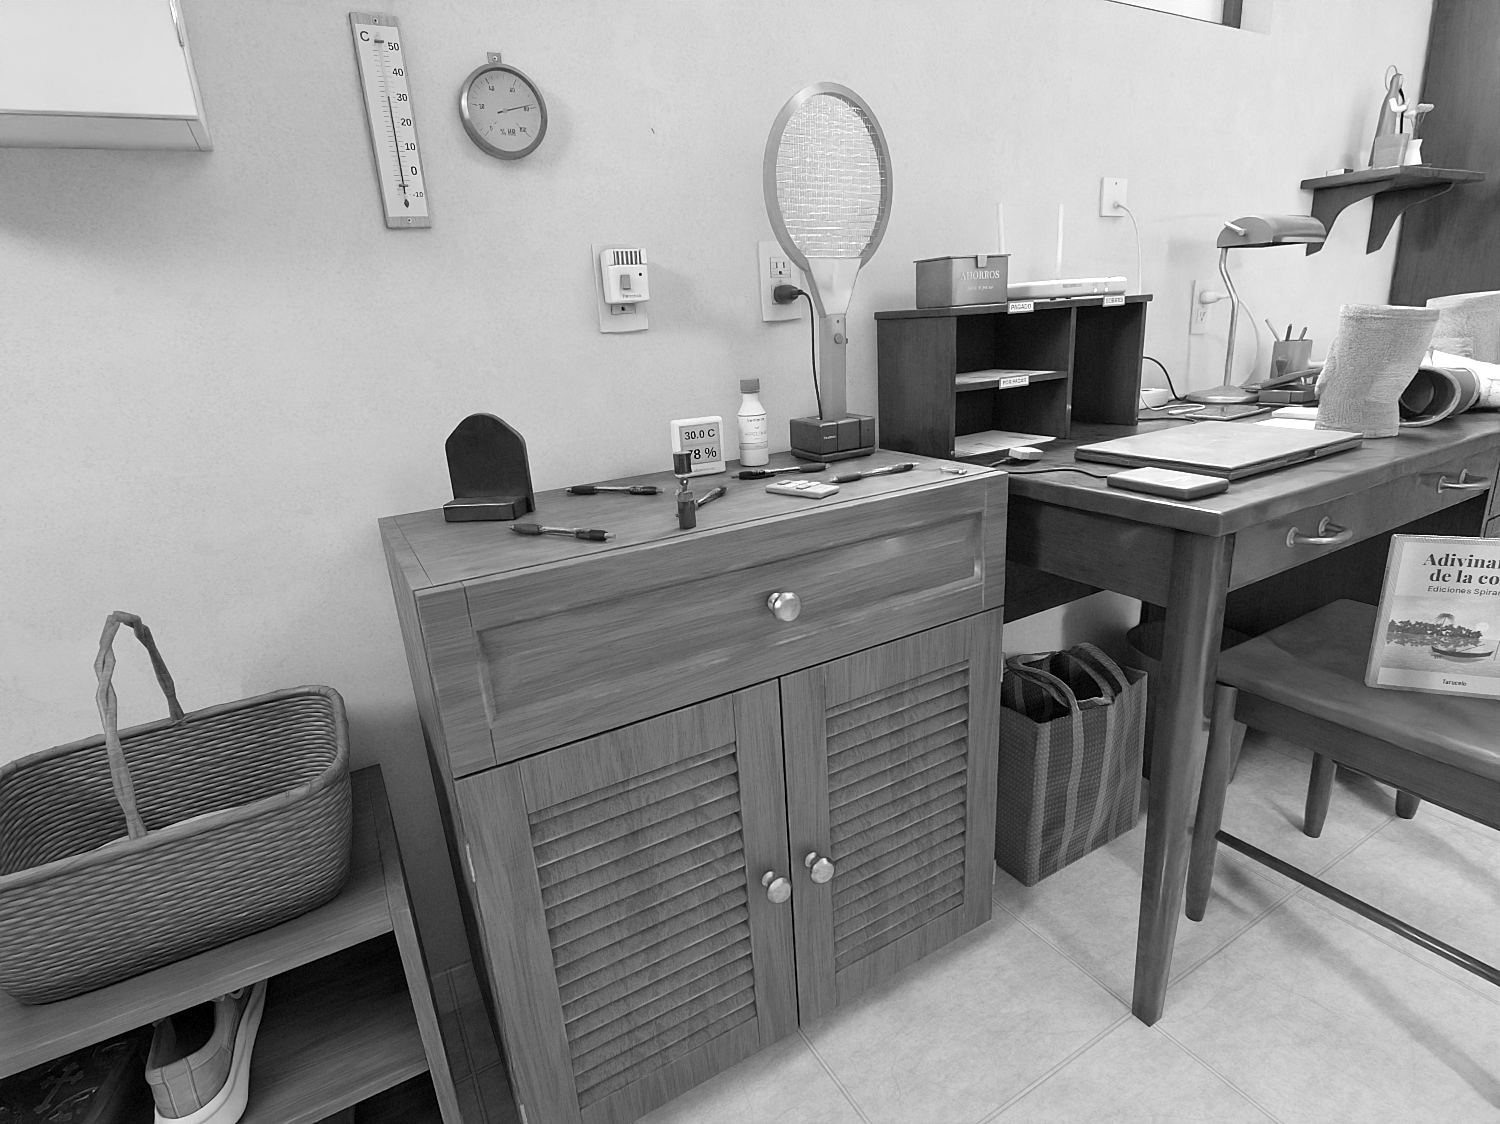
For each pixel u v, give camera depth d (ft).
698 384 3.795
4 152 2.422
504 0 3.014
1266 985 3.694
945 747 3.485
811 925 3.276
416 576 2.349
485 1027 3.770
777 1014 3.298
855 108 3.417
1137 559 3.134
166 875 2.198
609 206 3.393
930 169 4.181
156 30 2.199
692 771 2.823
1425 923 3.973
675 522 2.774
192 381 2.801
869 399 4.326
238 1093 2.545
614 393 3.596
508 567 2.376
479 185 3.121
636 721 2.646
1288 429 3.749
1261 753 5.543
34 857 2.594
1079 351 4.739
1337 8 5.641
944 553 3.170
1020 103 4.382
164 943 2.280
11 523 2.637
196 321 2.767
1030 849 4.353
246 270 2.806
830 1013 3.724
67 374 2.623
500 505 2.955
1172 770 3.137
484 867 2.469
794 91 3.695
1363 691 3.324
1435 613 3.177
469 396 3.286
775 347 3.959
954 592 3.246
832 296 3.575
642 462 3.743
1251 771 5.346
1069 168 4.677
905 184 4.124
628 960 2.870
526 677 2.399
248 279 2.815
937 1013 3.683
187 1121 2.393
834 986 3.439
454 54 2.973
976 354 4.504
